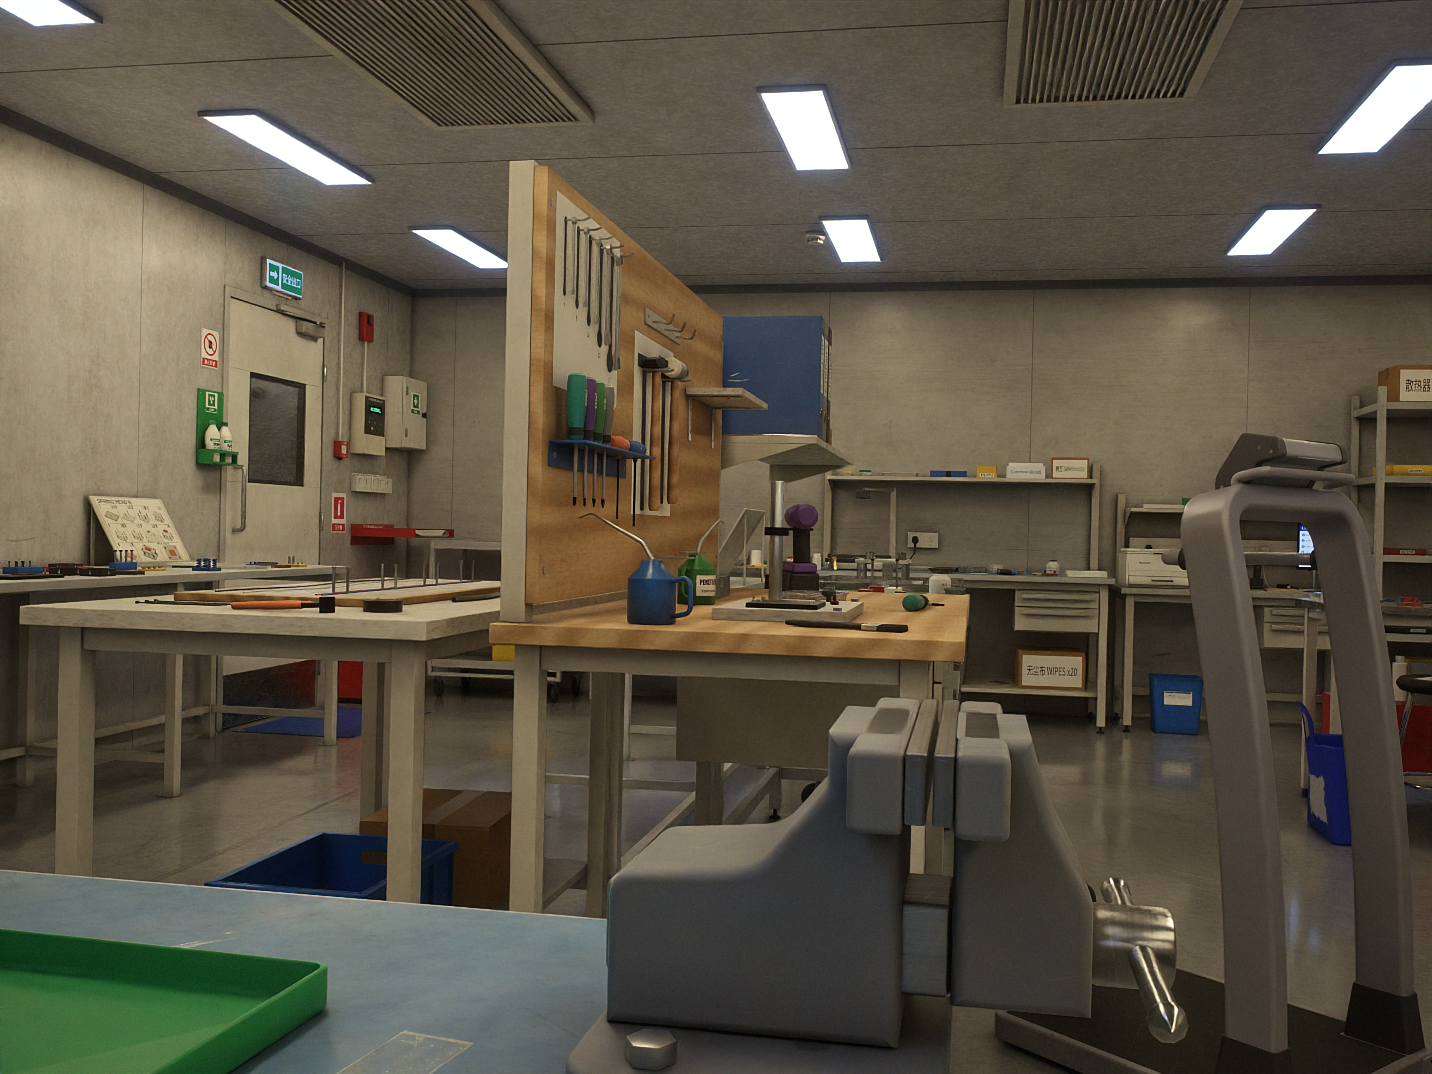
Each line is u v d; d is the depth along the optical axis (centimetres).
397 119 464.6
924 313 744.8
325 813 441.7
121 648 208.8
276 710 581.3
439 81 412.7
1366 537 249.3
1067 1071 241.5
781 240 643.7
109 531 512.4
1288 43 375.6
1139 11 347.2
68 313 501.1
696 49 390.6
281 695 662.2
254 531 634.0
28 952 55.1
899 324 747.5
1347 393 701.9
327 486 704.4
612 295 230.2
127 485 538.3
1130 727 686.6
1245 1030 215.6
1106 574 667.1
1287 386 707.7
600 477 225.6
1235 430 712.8
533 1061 47.4
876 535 750.1
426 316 802.6
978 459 739.1
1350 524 247.8
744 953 46.3
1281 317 708.2
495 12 359.1
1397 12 352.1
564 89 419.6
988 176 521.1
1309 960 309.0
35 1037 47.8
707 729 283.6
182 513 576.1
